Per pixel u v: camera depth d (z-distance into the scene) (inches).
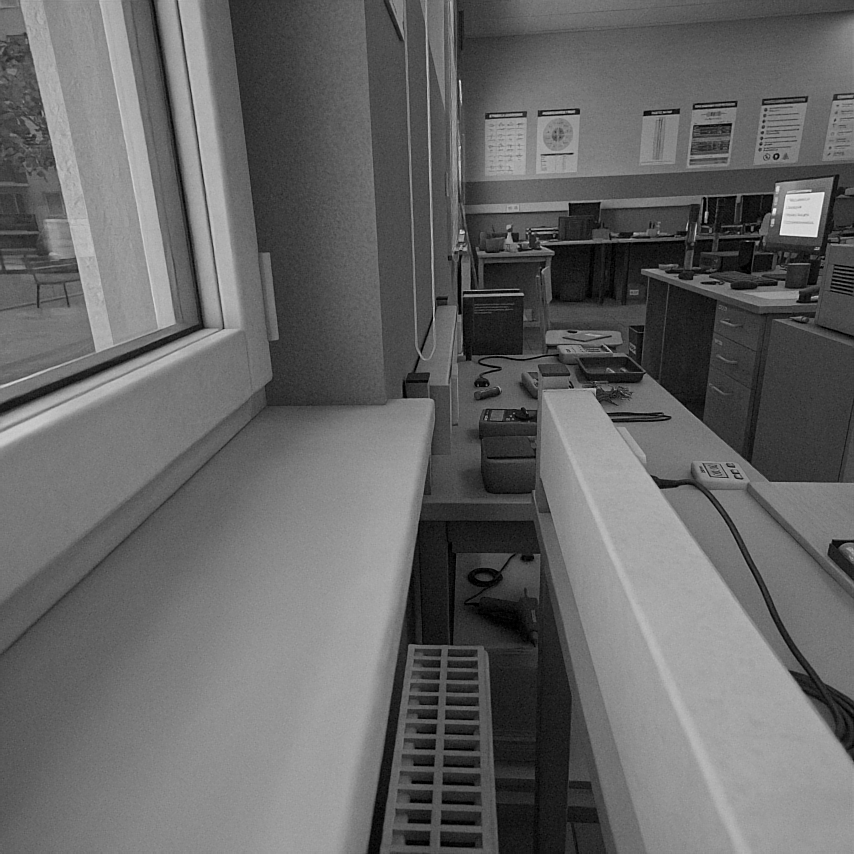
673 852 9.96
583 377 57.57
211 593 13.23
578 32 292.19
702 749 8.88
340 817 8.24
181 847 7.96
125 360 16.57
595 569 15.64
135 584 13.67
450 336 47.78
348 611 12.45
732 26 287.85
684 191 310.10
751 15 281.18
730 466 34.97
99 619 12.52
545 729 32.28
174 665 11.14
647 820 11.38
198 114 19.34
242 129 21.34
